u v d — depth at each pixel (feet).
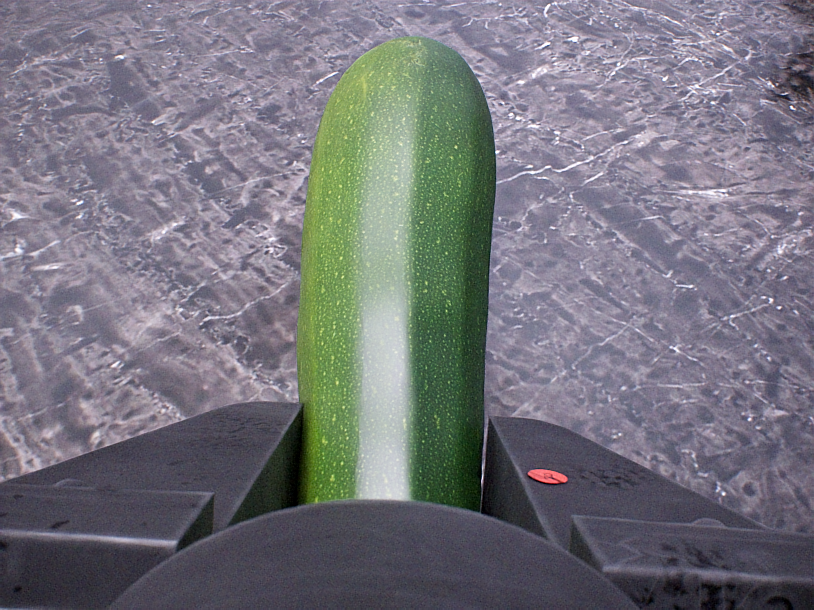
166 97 0.828
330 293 0.501
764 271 0.704
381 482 0.422
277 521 0.166
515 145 0.803
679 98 0.869
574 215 0.739
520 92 0.862
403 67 0.589
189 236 0.699
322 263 0.518
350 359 0.468
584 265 0.698
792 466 0.577
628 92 0.872
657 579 0.215
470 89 0.605
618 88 0.876
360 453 0.433
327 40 0.911
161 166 0.757
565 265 0.697
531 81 0.877
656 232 0.730
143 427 0.573
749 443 0.588
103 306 0.644
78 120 0.797
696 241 0.724
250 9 0.947
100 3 0.940
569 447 0.425
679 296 0.680
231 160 0.768
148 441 0.379
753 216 0.750
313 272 0.522
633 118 0.841
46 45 0.879
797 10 1.005
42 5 0.931
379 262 0.497
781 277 0.700
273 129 0.801
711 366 0.632
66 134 0.782
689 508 0.335
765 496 0.560
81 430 0.569
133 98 0.824
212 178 0.750
